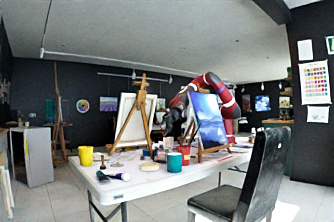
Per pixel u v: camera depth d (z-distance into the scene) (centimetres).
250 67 637.2
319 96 216.3
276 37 358.4
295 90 245.4
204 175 103.8
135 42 421.6
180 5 265.6
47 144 254.9
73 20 293.8
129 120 141.7
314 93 222.1
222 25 328.4
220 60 567.1
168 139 155.5
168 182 88.1
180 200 217.0
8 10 222.5
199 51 487.7
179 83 809.1
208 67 661.4
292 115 328.7
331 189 188.4
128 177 83.5
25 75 461.0
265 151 81.0
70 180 274.6
